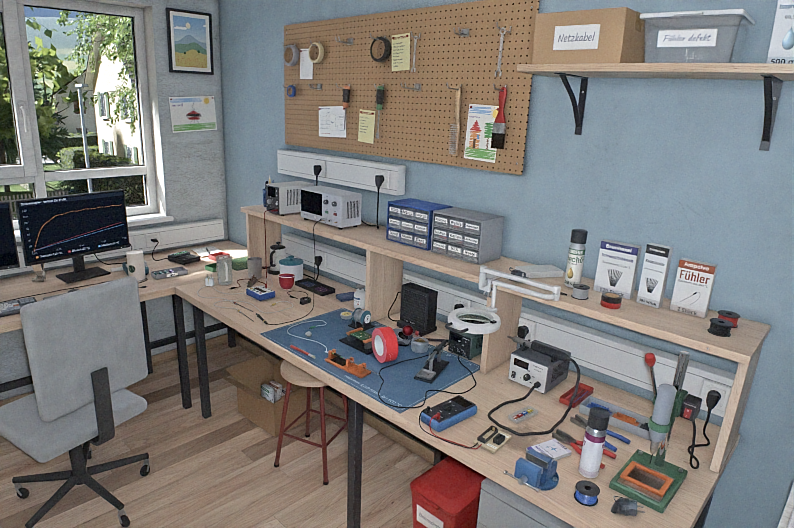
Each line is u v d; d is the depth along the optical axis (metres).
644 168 1.664
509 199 2.033
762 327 1.472
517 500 1.441
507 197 2.037
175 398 3.070
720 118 1.488
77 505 2.208
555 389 1.838
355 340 2.131
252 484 2.403
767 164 1.428
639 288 1.625
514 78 1.897
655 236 1.679
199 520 2.173
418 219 2.193
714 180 1.530
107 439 2.006
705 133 1.523
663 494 1.283
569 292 1.706
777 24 1.225
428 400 1.740
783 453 1.524
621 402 1.767
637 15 1.465
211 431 2.779
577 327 1.892
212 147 3.394
